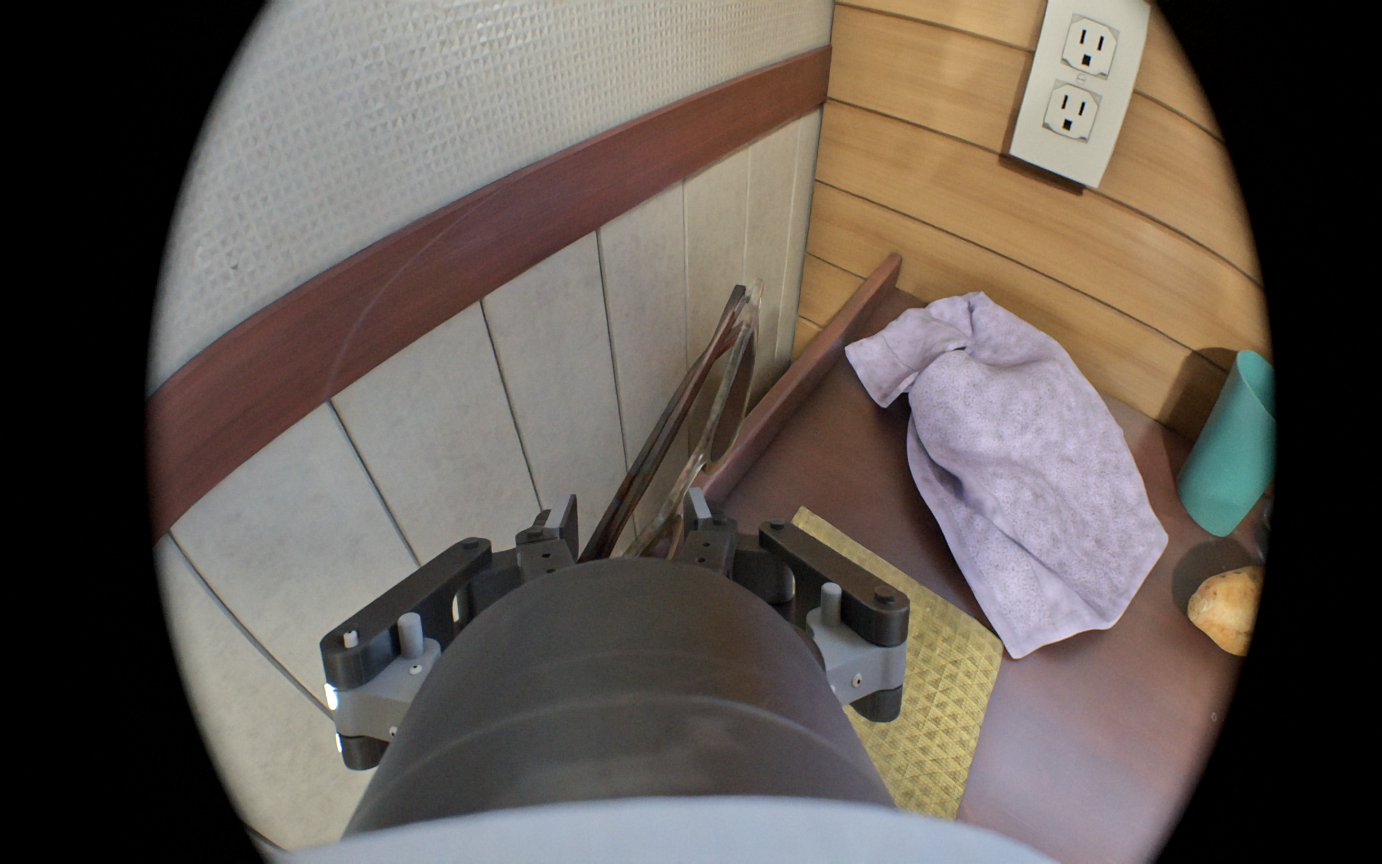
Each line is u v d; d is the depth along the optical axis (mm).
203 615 187
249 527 197
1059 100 322
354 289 198
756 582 157
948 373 340
